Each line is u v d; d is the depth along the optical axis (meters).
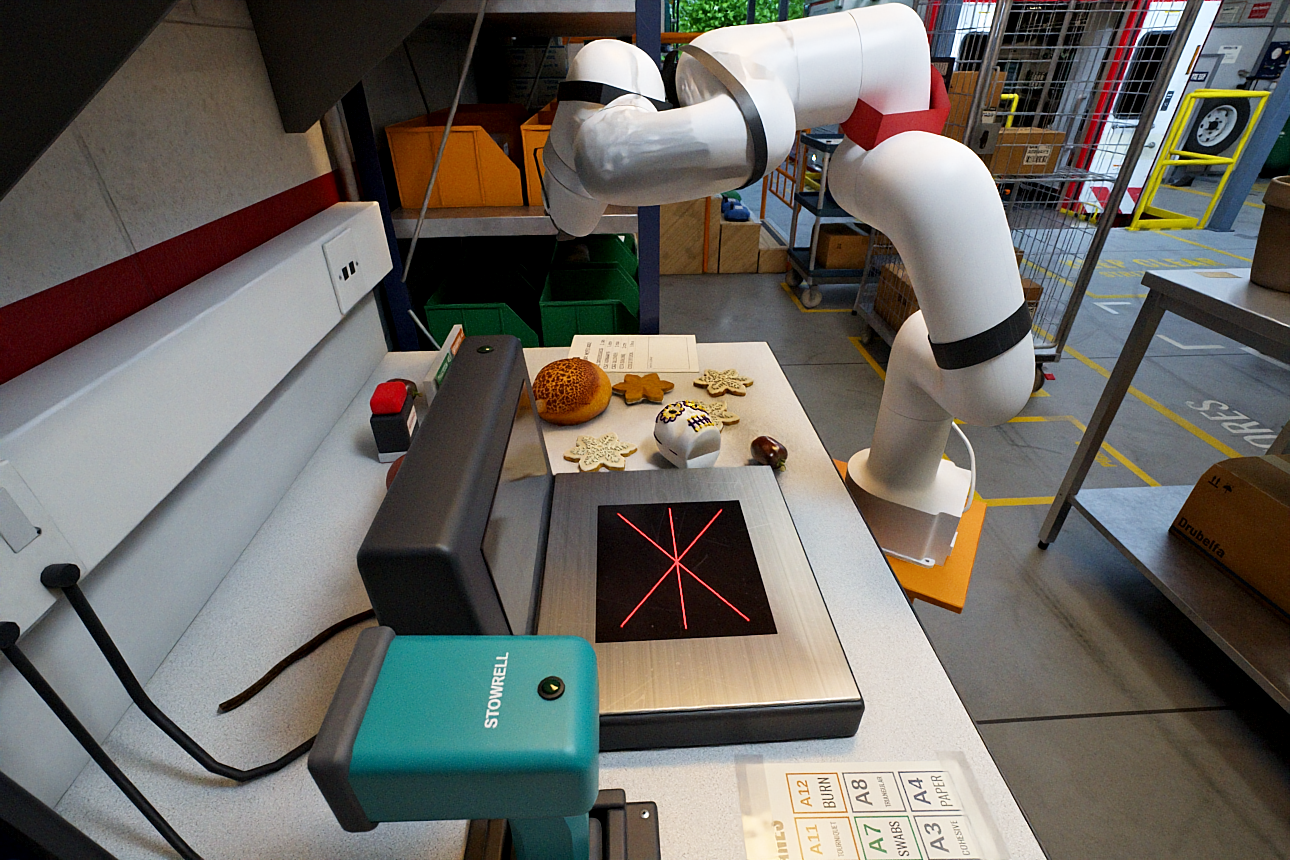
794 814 0.399
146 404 0.440
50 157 0.439
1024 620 1.692
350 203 0.881
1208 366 3.077
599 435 0.799
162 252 0.544
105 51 0.332
